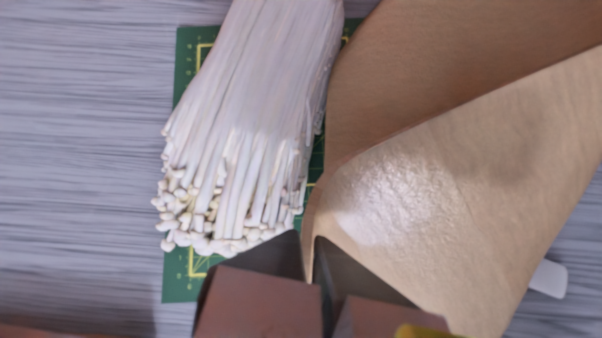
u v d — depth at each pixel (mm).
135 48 269
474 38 227
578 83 142
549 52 217
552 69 140
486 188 155
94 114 256
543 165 153
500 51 226
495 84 223
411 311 86
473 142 150
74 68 266
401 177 156
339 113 219
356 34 233
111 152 249
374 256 166
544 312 215
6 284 229
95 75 264
